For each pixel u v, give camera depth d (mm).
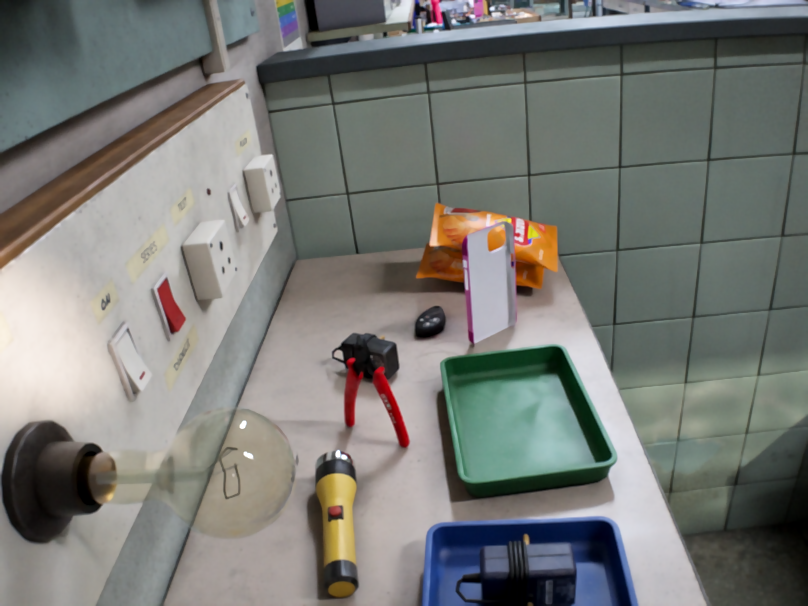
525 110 1012
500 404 696
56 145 431
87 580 334
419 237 1120
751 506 1417
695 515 1431
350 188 1080
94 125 485
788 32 913
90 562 340
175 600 515
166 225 487
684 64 965
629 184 1062
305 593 510
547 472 562
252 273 698
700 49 952
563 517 514
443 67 981
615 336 1205
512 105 1007
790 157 1028
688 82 978
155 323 455
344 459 599
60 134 437
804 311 1169
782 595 1280
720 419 1295
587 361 749
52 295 333
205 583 528
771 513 1428
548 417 667
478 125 1024
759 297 1157
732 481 1379
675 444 1329
